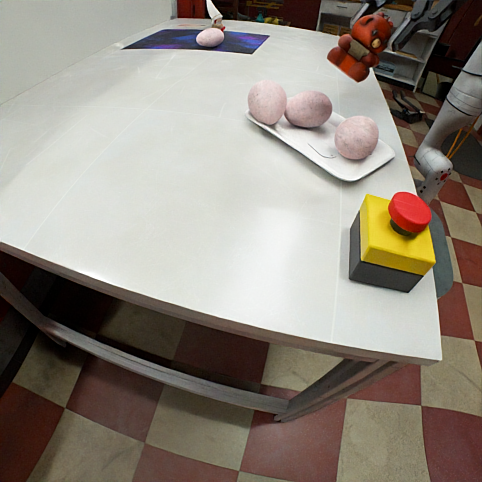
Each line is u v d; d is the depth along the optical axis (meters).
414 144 1.949
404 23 0.275
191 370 0.913
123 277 0.261
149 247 0.284
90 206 0.315
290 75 0.604
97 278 0.258
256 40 0.816
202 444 0.758
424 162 0.698
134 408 0.811
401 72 2.828
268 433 0.791
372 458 0.731
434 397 0.848
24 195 0.324
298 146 0.382
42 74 0.588
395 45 0.292
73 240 0.283
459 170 1.795
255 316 0.245
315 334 0.237
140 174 0.353
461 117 0.560
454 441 0.759
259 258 0.283
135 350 0.939
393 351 0.226
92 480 0.659
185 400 0.846
